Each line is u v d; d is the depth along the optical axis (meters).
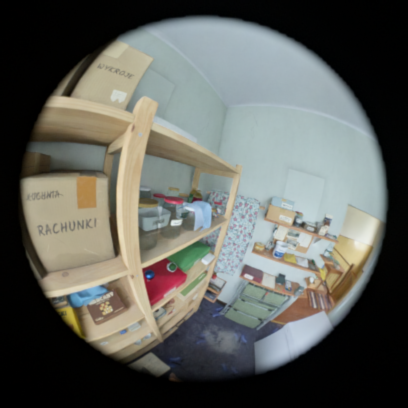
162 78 0.431
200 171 0.973
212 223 0.703
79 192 0.142
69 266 0.112
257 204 0.947
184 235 0.491
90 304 0.177
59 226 0.102
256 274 0.929
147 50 0.212
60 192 0.102
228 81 0.707
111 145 0.307
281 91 0.588
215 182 1.347
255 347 0.449
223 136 1.242
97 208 0.185
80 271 0.131
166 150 0.414
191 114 0.769
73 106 0.051
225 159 1.254
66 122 0.076
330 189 0.624
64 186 0.109
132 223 0.218
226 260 1.129
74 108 0.054
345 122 0.334
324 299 0.827
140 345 0.285
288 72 0.325
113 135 0.222
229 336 0.733
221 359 0.362
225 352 0.471
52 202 0.086
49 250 0.069
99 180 0.178
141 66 0.121
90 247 0.173
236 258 1.086
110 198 0.481
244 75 0.568
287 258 0.762
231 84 0.743
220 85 0.794
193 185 1.016
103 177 0.188
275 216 0.808
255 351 0.385
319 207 0.707
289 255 0.814
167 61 0.364
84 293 0.209
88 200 0.163
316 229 0.616
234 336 0.726
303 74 0.253
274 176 0.968
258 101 0.893
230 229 1.082
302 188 0.810
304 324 0.297
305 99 0.506
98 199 0.184
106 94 0.109
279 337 0.347
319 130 0.601
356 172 0.383
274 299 0.796
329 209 0.636
